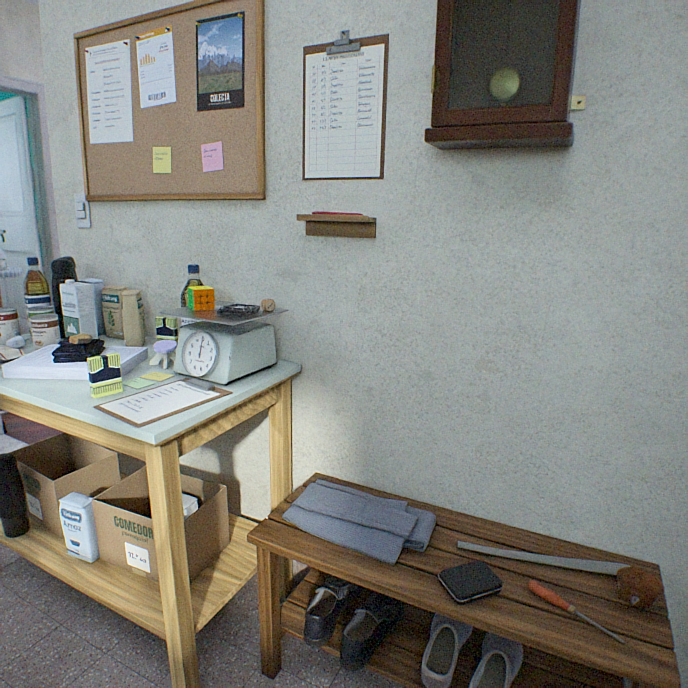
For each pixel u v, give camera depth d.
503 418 1.147
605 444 1.054
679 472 0.996
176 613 1.048
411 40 1.051
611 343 1.005
